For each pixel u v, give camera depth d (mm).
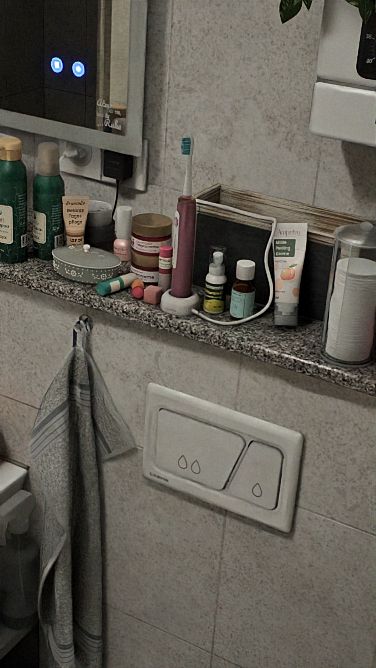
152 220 1397
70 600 1568
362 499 1292
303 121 1366
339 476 1297
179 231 1291
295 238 1300
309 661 1446
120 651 1654
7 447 1608
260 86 1379
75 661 1686
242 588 1460
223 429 1355
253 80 1381
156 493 1477
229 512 1418
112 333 1404
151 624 1590
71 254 1406
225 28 1374
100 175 1565
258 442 1331
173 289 1334
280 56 1348
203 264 1396
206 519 1445
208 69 1410
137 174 1527
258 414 1327
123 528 1541
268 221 1322
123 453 1481
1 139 1390
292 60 1342
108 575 1599
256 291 1368
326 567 1365
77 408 1457
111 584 1603
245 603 1468
